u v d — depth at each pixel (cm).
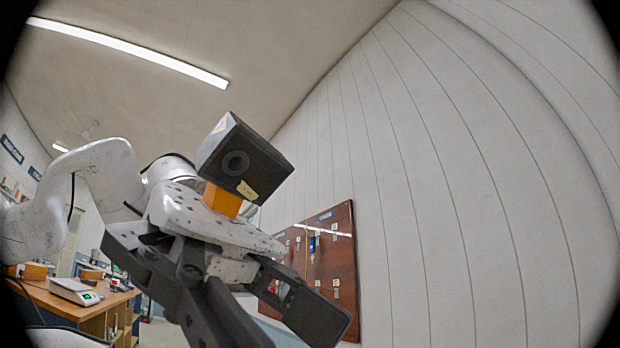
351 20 115.4
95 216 304.3
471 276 38.9
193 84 156.7
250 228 14.3
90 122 170.3
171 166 19.5
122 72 126.7
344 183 96.2
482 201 42.9
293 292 11.7
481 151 46.3
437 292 45.0
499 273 33.0
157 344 187.6
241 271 12.0
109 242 5.5
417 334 43.7
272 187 16.2
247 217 249.0
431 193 57.6
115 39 94.7
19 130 102.6
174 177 16.5
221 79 153.2
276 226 145.8
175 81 150.4
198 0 93.0
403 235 61.5
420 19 79.2
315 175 121.2
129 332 134.7
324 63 148.1
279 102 183.7
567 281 17.7
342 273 75.4
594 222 15.6
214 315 5.5
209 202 13.5
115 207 16.0
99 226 304.2
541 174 30.0
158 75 140.7
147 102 165.3
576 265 17.0
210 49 129.5
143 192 20.2
